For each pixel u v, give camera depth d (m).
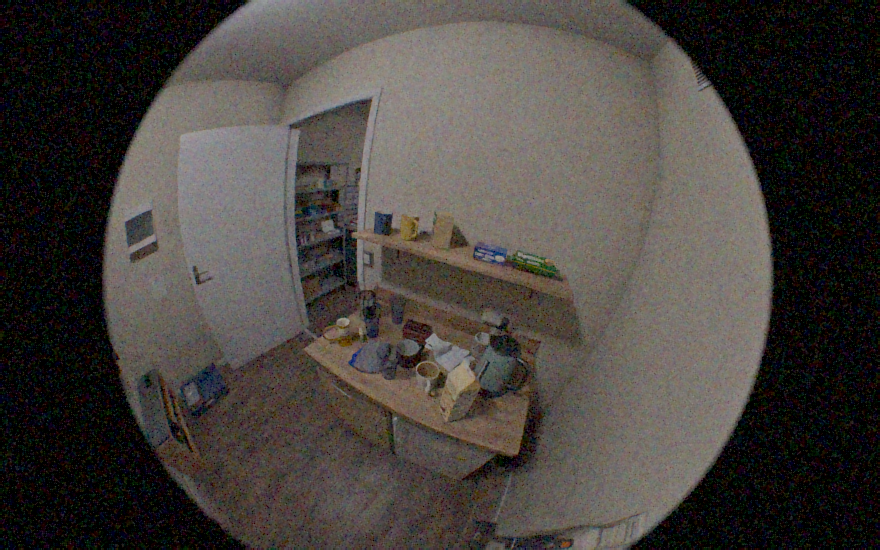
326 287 2.598
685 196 0.290
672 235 0.381
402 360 0.788
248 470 0.507
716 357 0.112
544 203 0.733
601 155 0.555
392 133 0.862
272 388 1.236
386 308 1.181
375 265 1.178
